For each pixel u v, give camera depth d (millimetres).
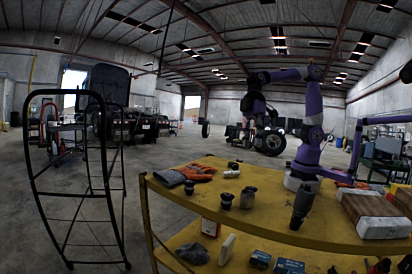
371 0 2736
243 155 5058
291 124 19482
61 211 1055
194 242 635
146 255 939
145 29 9801
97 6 5473
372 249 148
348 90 14711
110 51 11178
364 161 1344
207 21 9205
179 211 1691
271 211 352
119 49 11929
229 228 806
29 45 4486
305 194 250
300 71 442
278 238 268
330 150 7731
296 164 481
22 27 3301
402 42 3221
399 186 245
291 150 6782
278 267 461
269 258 518
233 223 323
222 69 18542
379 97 7314
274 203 394
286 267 450
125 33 9969
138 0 6032
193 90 28878
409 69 141
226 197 348
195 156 4400
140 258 890
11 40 2952
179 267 491
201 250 584
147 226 509
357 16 4420
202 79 23632
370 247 152
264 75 462
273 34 9393
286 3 5884
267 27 8538
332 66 10887
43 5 2980
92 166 2514
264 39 10401
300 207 255
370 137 8237
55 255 538
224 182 534
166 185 451
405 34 2688
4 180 853
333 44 7832
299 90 19432
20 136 3136
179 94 29080
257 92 423
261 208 368
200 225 817
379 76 6960
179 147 5414
